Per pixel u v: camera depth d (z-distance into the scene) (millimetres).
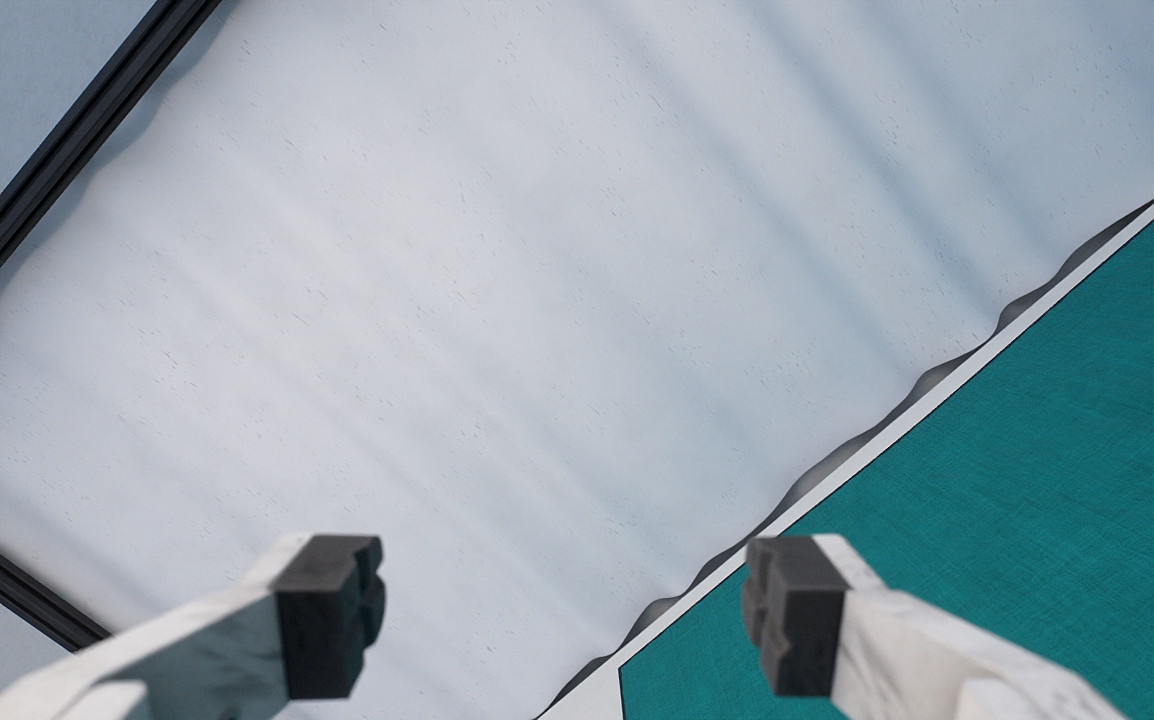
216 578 819
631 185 714
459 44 673
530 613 847
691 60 686
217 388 749
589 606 833
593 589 840
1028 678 61
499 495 803
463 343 746
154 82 660
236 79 668
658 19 675
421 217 703
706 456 789
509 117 694
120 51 610
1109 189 724
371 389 756
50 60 682
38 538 798
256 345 734
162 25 607
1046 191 735
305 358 734
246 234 715
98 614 816
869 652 75
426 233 709
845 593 78
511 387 763
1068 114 700
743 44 666
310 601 76
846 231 732
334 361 743
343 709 870
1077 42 670
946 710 67
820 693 81
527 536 812
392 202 699
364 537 88
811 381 780
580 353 748
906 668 71
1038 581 480
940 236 740
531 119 695
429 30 668
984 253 751
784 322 751
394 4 661
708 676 671
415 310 730
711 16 660
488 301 731
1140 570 432
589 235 733
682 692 683
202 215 703
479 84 684
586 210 724
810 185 717
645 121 690
